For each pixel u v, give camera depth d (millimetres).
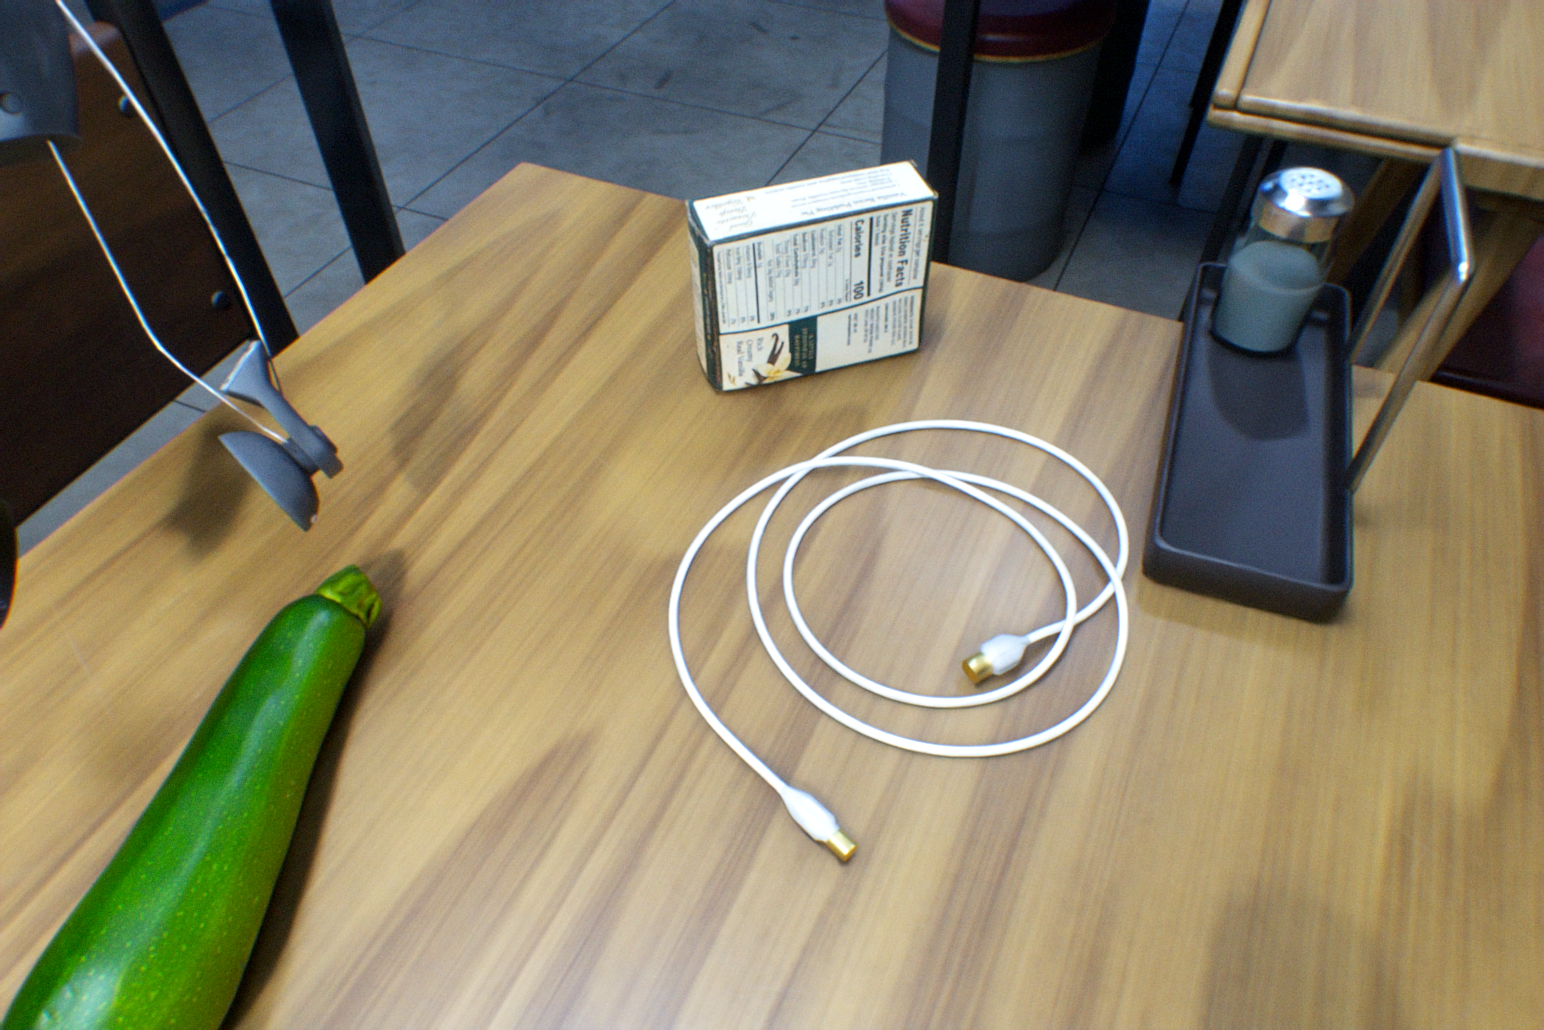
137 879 295
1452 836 355
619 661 406
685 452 487
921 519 457
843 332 508
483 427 499
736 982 323
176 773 330
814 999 320
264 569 439
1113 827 358
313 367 531
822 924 336
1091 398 512
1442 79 709
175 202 561
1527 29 764
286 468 333
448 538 451
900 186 477
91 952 277
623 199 642
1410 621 417
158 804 319
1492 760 375
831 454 482
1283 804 363
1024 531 452
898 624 418
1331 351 526
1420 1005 318
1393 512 458
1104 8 1546
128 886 293
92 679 402
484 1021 316
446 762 376
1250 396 506
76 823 361
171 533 453
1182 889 343
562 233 616
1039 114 1596
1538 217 653
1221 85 678
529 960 328
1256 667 403
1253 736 382
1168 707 391
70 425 539
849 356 522
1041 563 439
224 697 352
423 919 337
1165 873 347
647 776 372
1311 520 450
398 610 424
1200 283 560
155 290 564
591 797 367
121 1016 270
